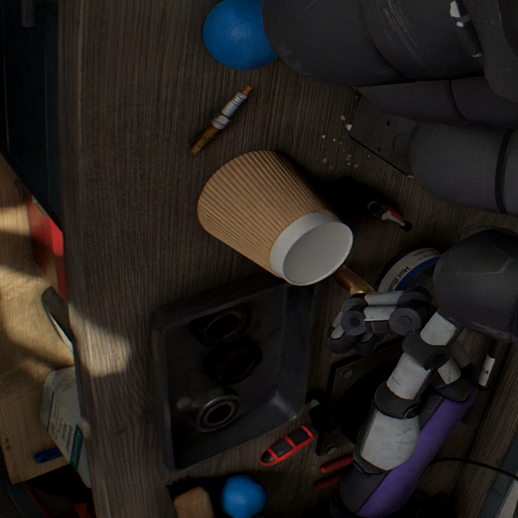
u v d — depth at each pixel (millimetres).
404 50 93
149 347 790
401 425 708
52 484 2110
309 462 1151
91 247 670
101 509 911
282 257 684
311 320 884
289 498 1174
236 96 675
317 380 1038
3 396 1566
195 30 619
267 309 884
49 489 2112
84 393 791
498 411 1448
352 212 890
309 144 784
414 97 133
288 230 685
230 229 712
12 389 1574
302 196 710
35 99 776
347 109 792
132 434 845
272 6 98
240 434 937
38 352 1573
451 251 178
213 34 591
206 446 910
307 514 1246
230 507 986
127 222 683
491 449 1494
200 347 842
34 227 1367
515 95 93
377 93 136
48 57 722
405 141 763
